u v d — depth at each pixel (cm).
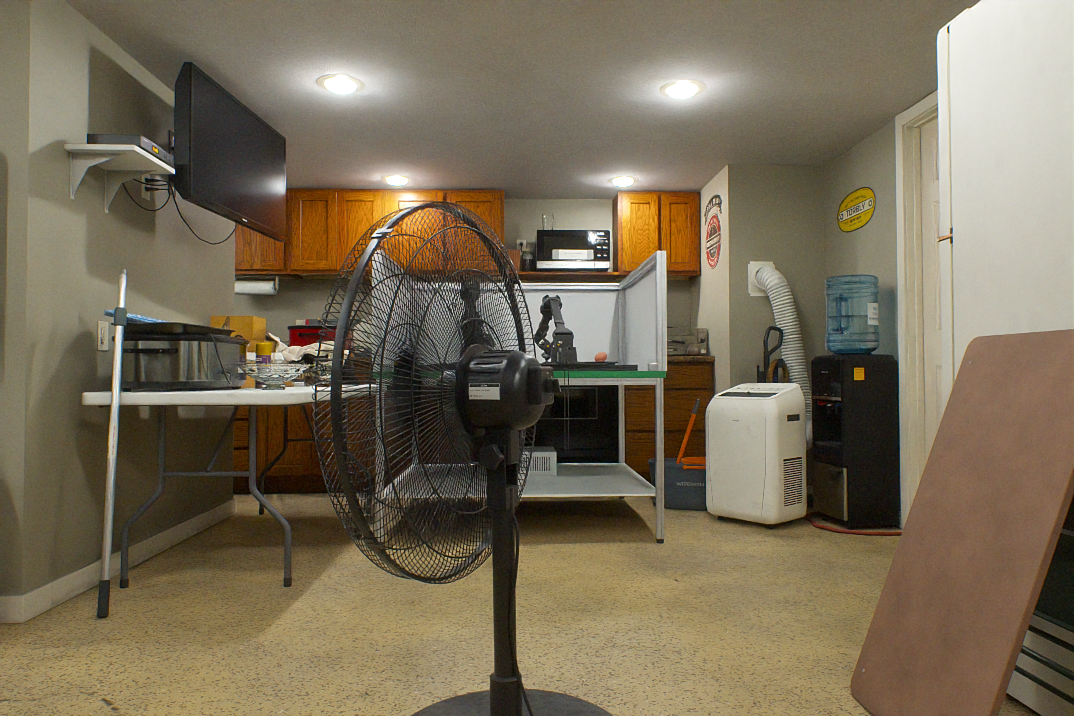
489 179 499.8
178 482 348.6
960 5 264.5
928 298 364.3
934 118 357.4
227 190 326.5
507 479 157.1
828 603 252.9
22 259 238.7
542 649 211.4
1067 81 157.2
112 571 287.6
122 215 298.2
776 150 436.3
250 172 349.7
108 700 178.9
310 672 195.5
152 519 323.0
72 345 263.7
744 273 463.6
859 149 420.5
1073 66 155.6
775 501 368.1
